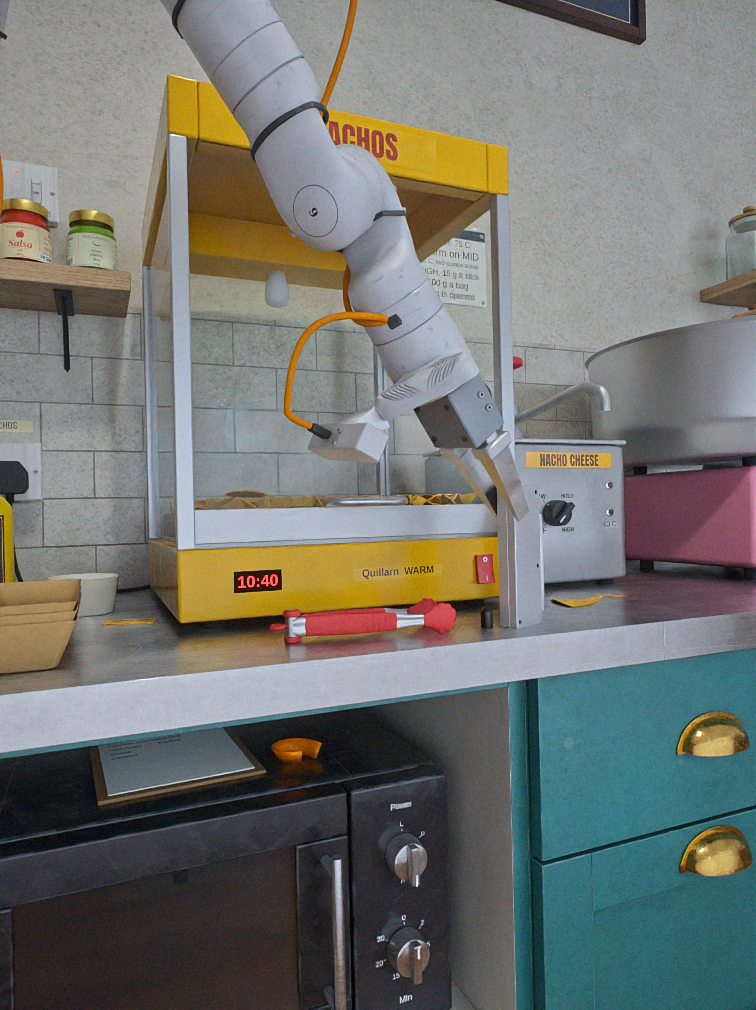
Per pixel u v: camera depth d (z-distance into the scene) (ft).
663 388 3.437
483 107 4.508
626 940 2.328
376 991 2.266
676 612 2.450
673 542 3.784
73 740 1.577
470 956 2.471
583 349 4.766
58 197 3.515
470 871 2.459
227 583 2.260
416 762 2.463
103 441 3.559
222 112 2.274
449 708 2.582
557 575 3.172
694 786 2.422
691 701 2.421
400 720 3.003
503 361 2.686
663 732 2.370
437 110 4.375
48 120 3.502
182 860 2.033
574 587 3.271
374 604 2.462
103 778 2.346
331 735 2.781
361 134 2.464
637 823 2.320
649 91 5.064
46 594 2.321
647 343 3.496
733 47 5.407
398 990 2.296
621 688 2.301
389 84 4.247
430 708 2.729
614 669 2.290
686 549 3.702
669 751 2.379
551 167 4.713
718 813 2.465
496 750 2.282
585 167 4.826
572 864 2.214
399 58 4.276
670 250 5.124
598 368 3.887
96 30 3.596
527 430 4.577
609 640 2.181
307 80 1.661
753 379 3.189
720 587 3.141
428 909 2.344
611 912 2.305
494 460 2.055
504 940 2.260
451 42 4.421
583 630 2.143
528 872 2.229
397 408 1.853
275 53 1.611
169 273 2.249
